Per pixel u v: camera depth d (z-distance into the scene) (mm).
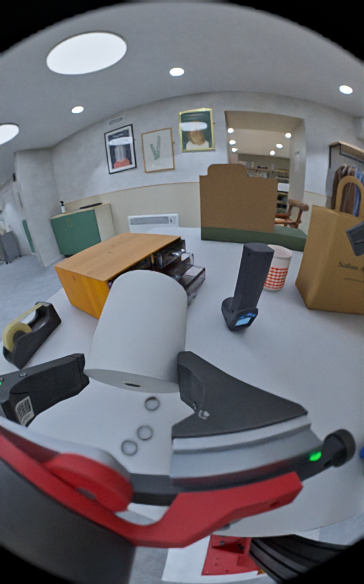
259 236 641
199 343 290
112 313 115
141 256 324
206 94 1172
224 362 255
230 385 65
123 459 148
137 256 326
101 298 294
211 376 76
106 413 197
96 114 1426
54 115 1052
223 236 695
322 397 177
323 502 60
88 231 2464
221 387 65
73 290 351
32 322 313
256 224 620
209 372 80
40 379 80
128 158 1967
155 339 105
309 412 166
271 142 2731
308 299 327
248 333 297
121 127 1673
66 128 1547
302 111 921
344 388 175
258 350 265
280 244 626
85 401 209
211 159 1723
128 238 442
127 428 181
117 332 104
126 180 2193
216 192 599
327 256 256
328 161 1183
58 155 2125
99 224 2390
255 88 899
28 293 2047
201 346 284
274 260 346
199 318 340
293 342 267
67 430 170
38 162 1965
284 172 4387
